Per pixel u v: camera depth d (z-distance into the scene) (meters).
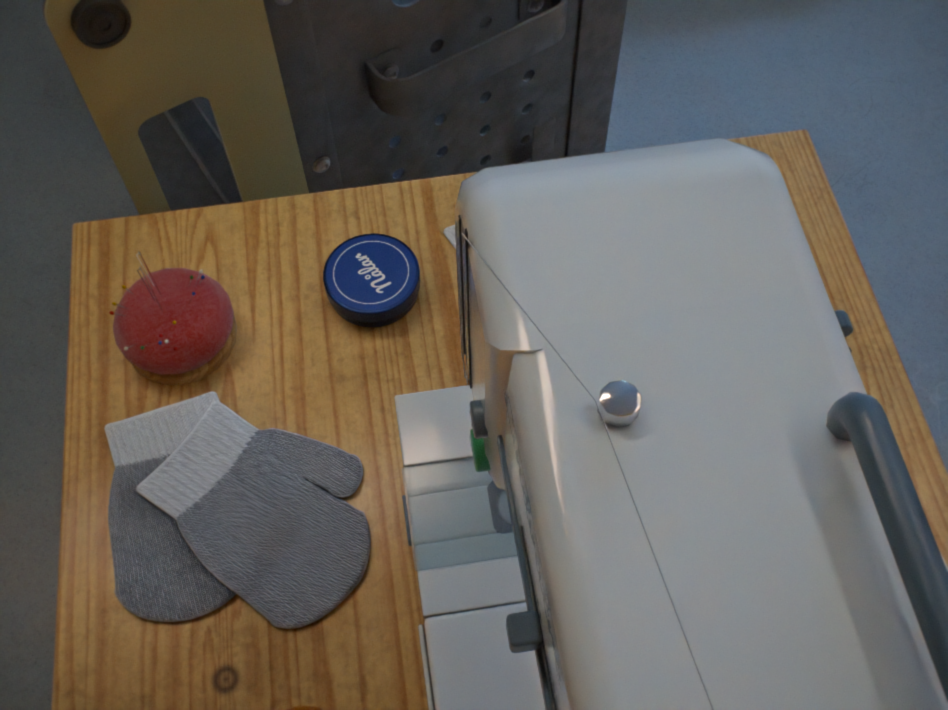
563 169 0.343
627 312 0.308
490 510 0.505
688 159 0.340
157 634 0.552
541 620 0.301
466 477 0.513
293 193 0.852
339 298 0.628
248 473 0.585
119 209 1.615
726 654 0.257
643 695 0.252
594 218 0.325
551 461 0.286
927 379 1.453
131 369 0.630
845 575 0.267
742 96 1.712
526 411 0.297
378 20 0.764
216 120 0.745
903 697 0.251
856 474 0.281
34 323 1.516
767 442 0.286
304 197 0.692
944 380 1.452
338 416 0.613
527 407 0.297
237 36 0.698
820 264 0.661
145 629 0.553
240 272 0.664
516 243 0.321
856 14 1.799
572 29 0.901
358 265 0.639
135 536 0.573
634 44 1.772
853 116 1.687
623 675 0.255
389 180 0.918
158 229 0.681
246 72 0.726
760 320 0.306
